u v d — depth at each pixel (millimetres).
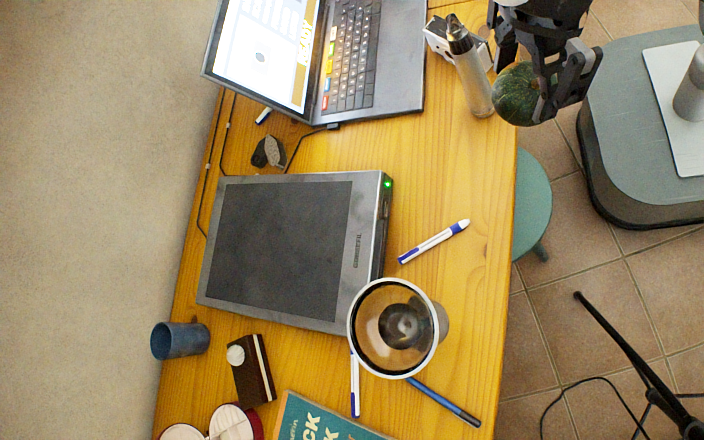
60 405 597
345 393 572
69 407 611
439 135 597
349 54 705
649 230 1008
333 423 555
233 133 842
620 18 1167
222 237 700
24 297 553
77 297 634
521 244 757
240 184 710
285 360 638
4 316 523
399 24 667
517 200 781
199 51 854
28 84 545
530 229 755
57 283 603
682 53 793
